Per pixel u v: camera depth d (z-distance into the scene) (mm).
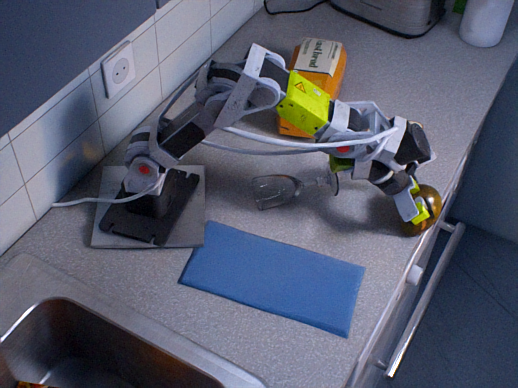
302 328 1109
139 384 1199
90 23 642
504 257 2368
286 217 1269
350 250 1220
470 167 2294
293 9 1743
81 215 1260
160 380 1145
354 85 1539
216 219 1261
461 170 1516
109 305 1126
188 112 1095
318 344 1089
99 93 1265
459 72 1581
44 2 577
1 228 1165
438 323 2181
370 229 1254
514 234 2388
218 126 1040
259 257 1201
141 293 1147
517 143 2138
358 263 1200
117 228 1213
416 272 1317
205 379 1059
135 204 1219
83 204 1279
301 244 1226
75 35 630
